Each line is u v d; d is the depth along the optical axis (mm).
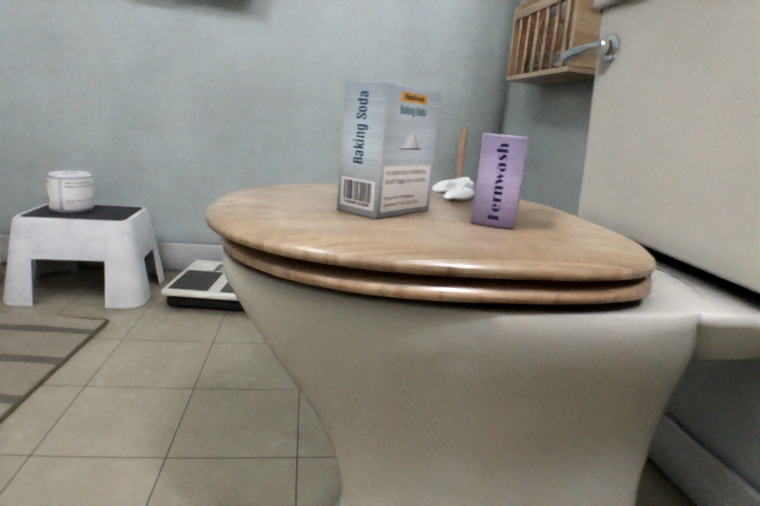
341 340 408
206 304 1273
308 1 1419
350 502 582
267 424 834
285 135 1510
